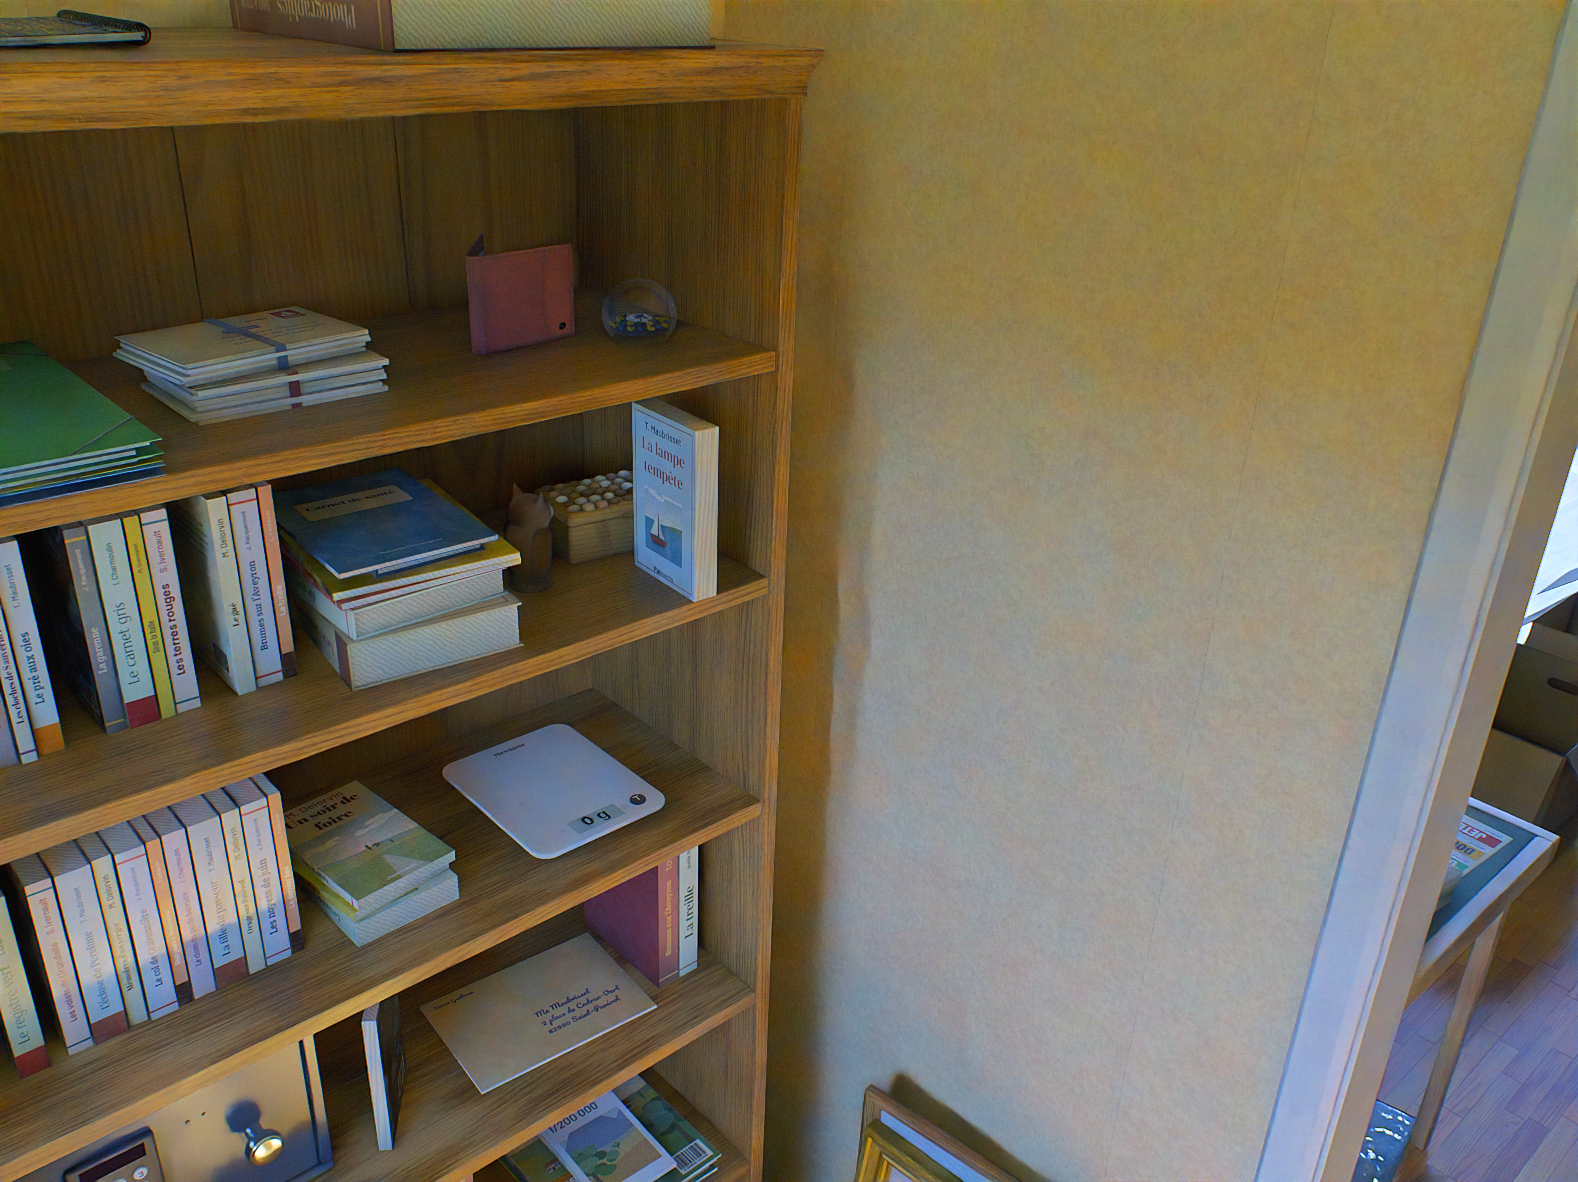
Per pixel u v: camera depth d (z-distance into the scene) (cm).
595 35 103.4
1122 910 143.6
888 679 162.4
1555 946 292.8
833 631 167.9
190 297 120.9
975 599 147.7
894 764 165.9
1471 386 100.8
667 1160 169.0
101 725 106.2
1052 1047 158.0
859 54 139.2
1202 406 119.9
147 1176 119.8
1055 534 136.7
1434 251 101.3
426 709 113.5
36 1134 104.1
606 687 168.6
